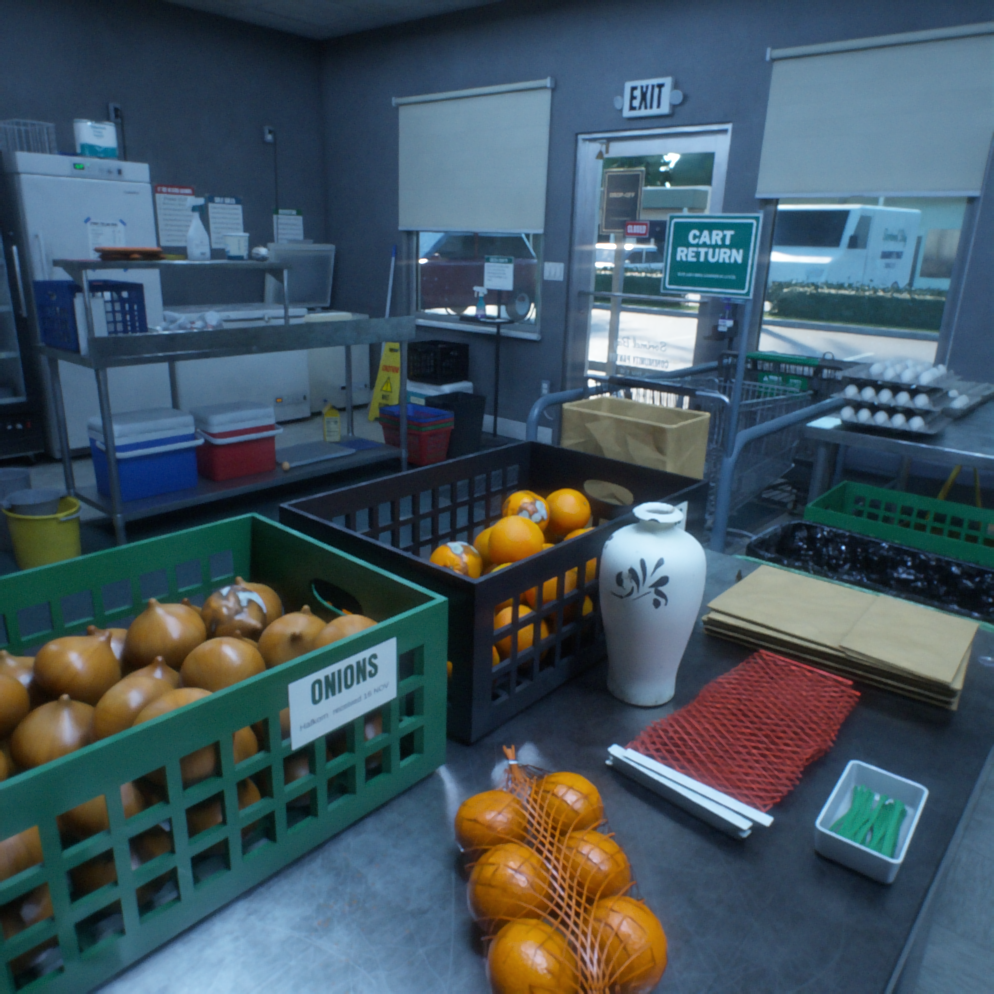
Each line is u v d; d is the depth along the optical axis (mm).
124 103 5335
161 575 3326
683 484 1144
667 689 907
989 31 3461
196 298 6035
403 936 598
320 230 6735
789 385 3463
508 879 577
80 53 5069
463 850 634
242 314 5492
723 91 4315
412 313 6393
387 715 706
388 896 633
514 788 725
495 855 597
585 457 1250
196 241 3477
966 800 769
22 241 4450
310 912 616
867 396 2322
